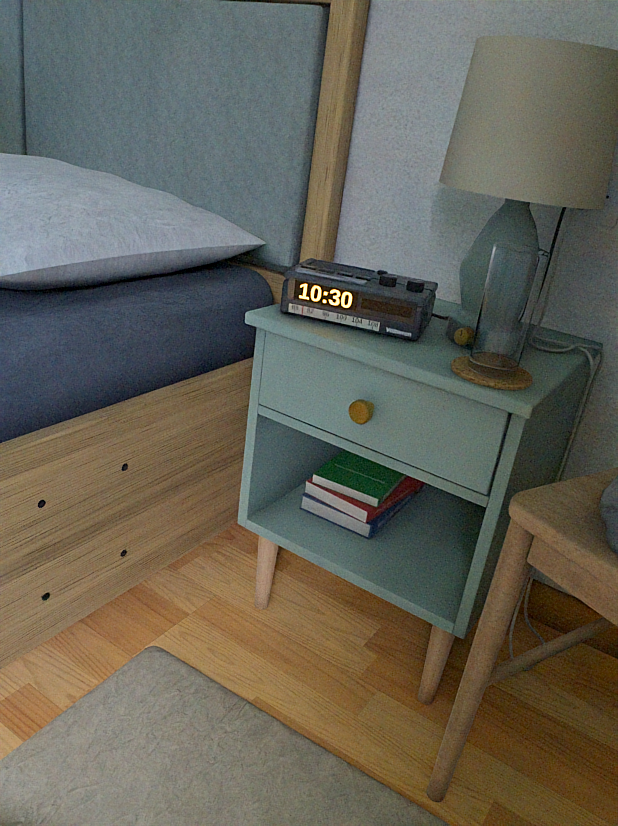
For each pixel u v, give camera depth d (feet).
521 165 2.582
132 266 3.325
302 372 3.155
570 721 3.454
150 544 3.617
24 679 3.266
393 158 3.883
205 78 4.133
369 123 3.904
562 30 3.233
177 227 3.504
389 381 2.912
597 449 3.696
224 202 4.319
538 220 3.539
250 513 3.664
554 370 2.960
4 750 2.908
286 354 3.178
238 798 2.829
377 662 3.669
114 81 4.537
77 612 3.309
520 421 2.651
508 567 2.431
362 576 3.323
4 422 2.763
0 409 2.720
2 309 2.900
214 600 3.956
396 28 3.667
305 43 3.706
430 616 3.150
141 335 3.242
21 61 5.017
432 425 2.856
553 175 2.577
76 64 4.693
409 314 2.993
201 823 2.709
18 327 2.759
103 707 3.156
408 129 3.787
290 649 3.677
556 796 3.043
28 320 2.819
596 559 2.086
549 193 2.600
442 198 3.790
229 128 4.138
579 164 2.579
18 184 3.239
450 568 3.472
